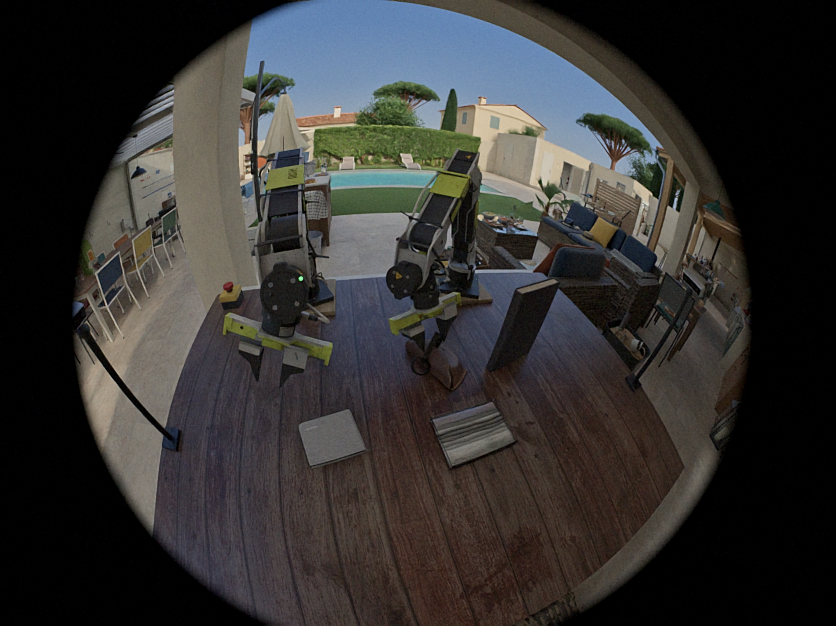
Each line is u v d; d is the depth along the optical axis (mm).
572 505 335
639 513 256
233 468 351
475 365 635
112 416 729
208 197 826
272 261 296
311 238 2751
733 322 2388
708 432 915
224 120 653
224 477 328
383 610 183
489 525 329
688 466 768
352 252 2871
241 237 1187
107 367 171
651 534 514
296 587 191
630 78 617
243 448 393
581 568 203
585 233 3043
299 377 560
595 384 591
